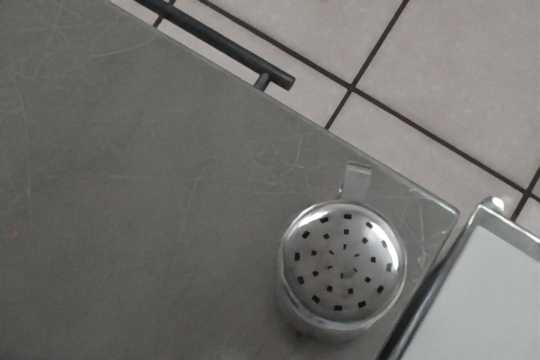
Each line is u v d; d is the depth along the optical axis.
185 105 0.719
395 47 1.663
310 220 0.598
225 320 0.686
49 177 0.706
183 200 0.704
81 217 0.701
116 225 0.700
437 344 0.684
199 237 0.698
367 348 0.683
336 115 1.639
